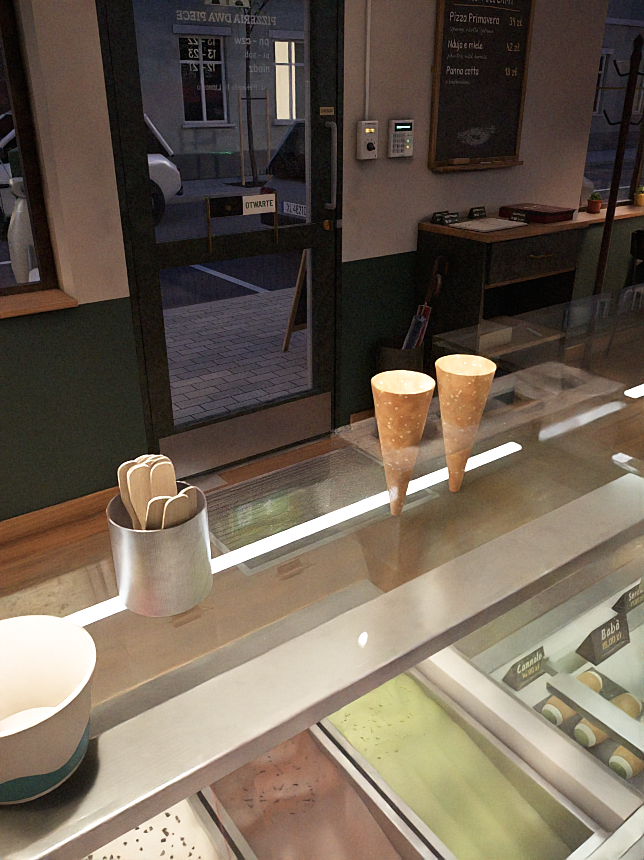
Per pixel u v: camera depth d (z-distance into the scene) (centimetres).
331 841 79.3
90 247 249.9
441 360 56.6
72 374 261.8
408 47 299.4
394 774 86.4
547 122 364.5
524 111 352.2
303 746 88.7
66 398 263.5
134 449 287.8
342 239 313.2
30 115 242.7
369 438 348.2
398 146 310.2
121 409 278.3
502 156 352.3
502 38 326.4
